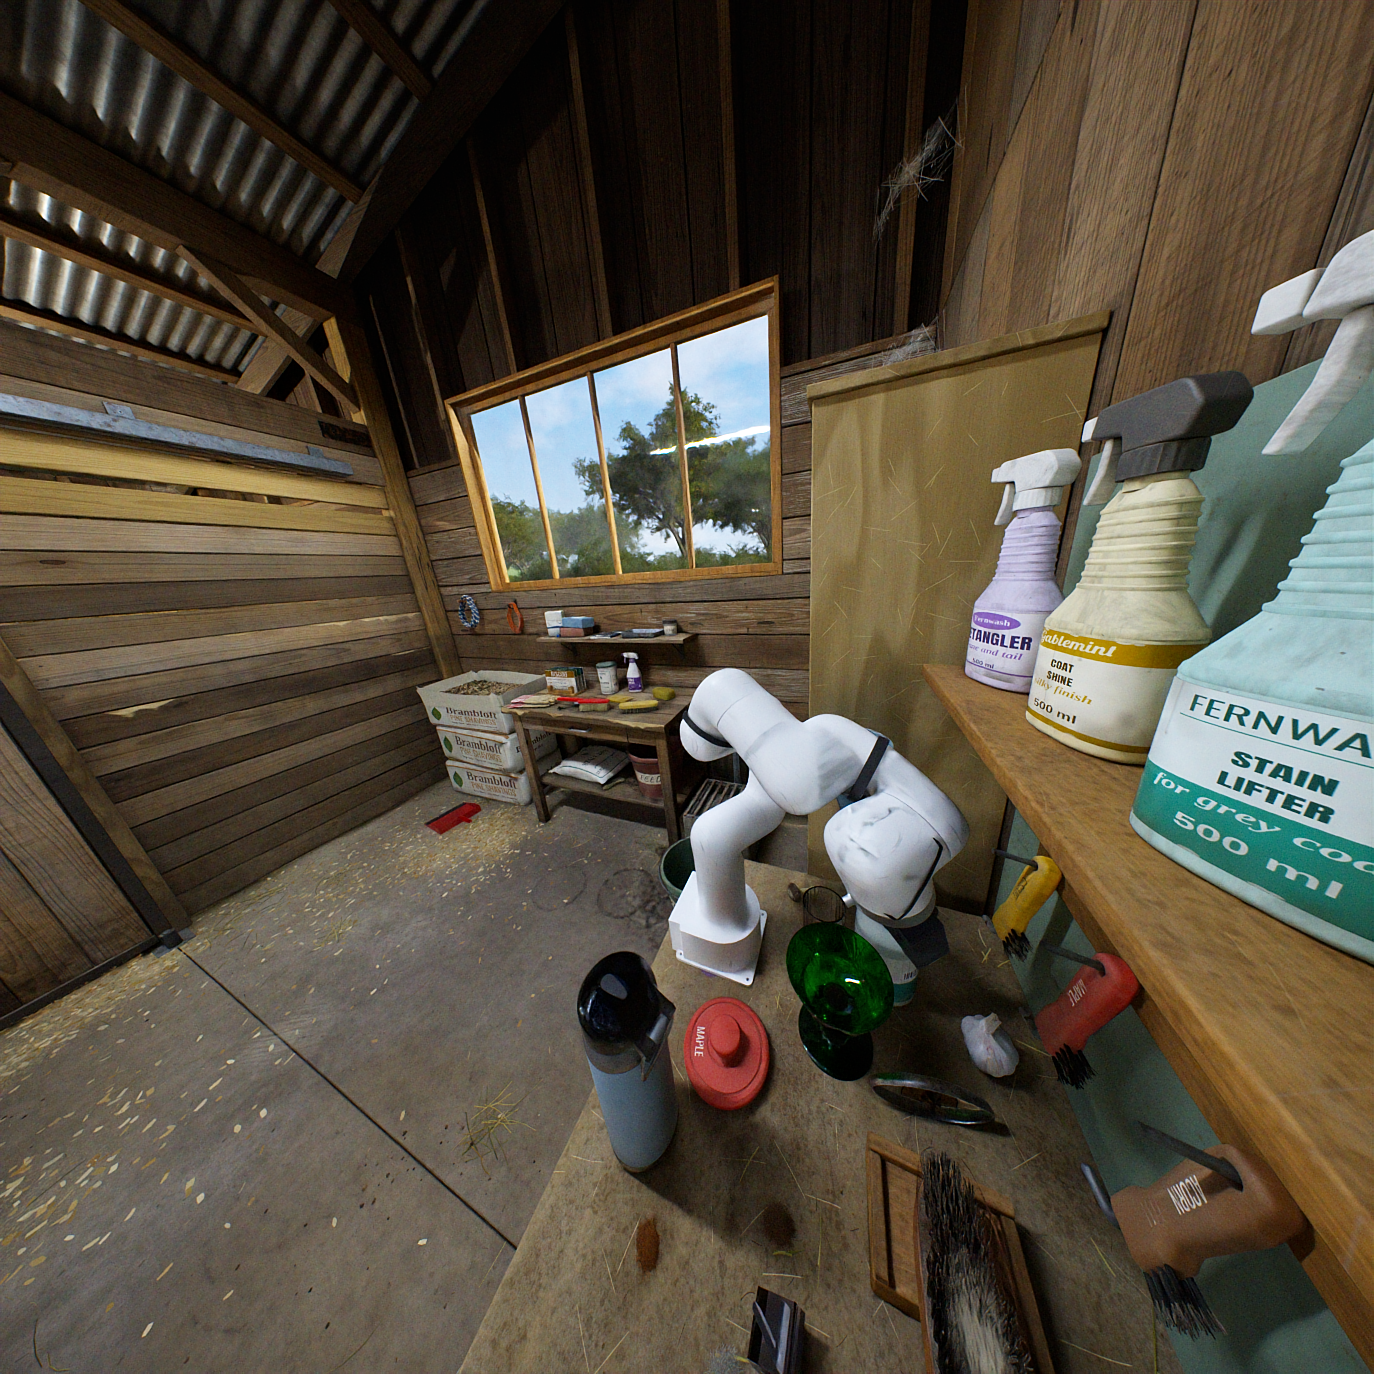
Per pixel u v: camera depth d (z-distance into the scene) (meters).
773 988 0.538
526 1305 0.314
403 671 2.424
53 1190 0.900
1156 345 0.348
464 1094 1.020
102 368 1.400
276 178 1.729
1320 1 0.233
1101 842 0.186
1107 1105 0.352
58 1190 0.899
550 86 1.525
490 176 1.707
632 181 1.519
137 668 1.505
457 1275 0.751
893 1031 0.479
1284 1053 0.106
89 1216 0.857
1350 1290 0.175
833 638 0.632
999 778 0.264
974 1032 0.445
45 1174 0.927
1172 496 0.217
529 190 1.677
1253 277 0.266
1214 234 0.296
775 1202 0.356
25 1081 1.116
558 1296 0.317
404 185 1.736
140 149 1.535
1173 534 0.220
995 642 0.396
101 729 1.435
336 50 1.430
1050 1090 0.417
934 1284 0.273
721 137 1.373
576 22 1.374
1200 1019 0.116
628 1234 0.344
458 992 1.279
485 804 2.376
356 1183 0.878
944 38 1.113
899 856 0.273
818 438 0.551
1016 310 0.645
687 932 0.561
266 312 1.791
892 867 0.271
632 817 2.147
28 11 1.201
